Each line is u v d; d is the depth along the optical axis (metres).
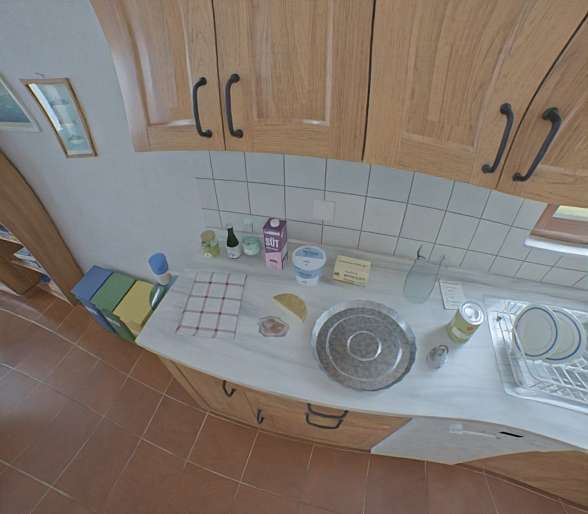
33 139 1.179
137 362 1.642
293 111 0.513
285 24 0.394
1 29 0.834
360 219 1.007
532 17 0.303
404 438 0.836
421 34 0.353
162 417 1.359
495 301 0.918
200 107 0.544
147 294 1.556
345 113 0.484
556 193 0.432
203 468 1.149
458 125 0.428
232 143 0.587
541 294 0.928
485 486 1.049
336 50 0.407
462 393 0.657
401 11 0.335
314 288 1.017
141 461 1.144
